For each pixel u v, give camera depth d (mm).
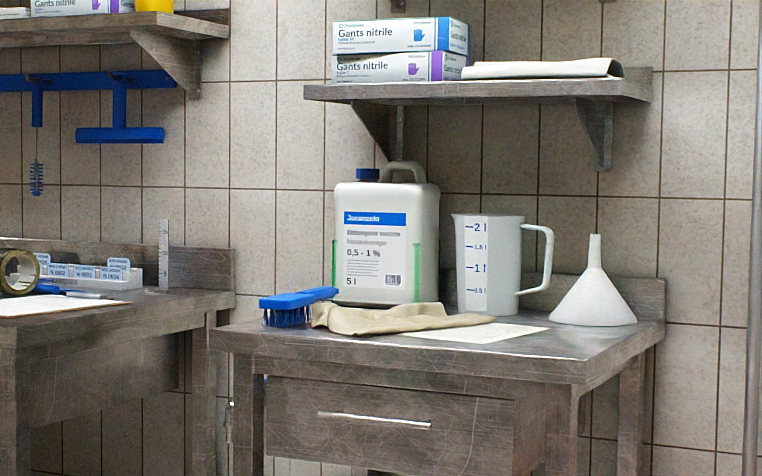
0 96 2907
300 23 2538
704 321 2211
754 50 2143
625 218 2263
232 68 2618
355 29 2273
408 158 2449
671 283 2233
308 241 2562
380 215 2299
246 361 2018
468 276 2226
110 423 2823
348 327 1968
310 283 2566
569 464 1785
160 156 2714
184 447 2735
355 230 2322
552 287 2307
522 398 1814
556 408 1786
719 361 2204
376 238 2305
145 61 2716
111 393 2418
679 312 2230
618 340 1934
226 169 2640
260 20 2580
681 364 2234
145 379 2521
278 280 2600
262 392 2047
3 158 2915
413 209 2273
